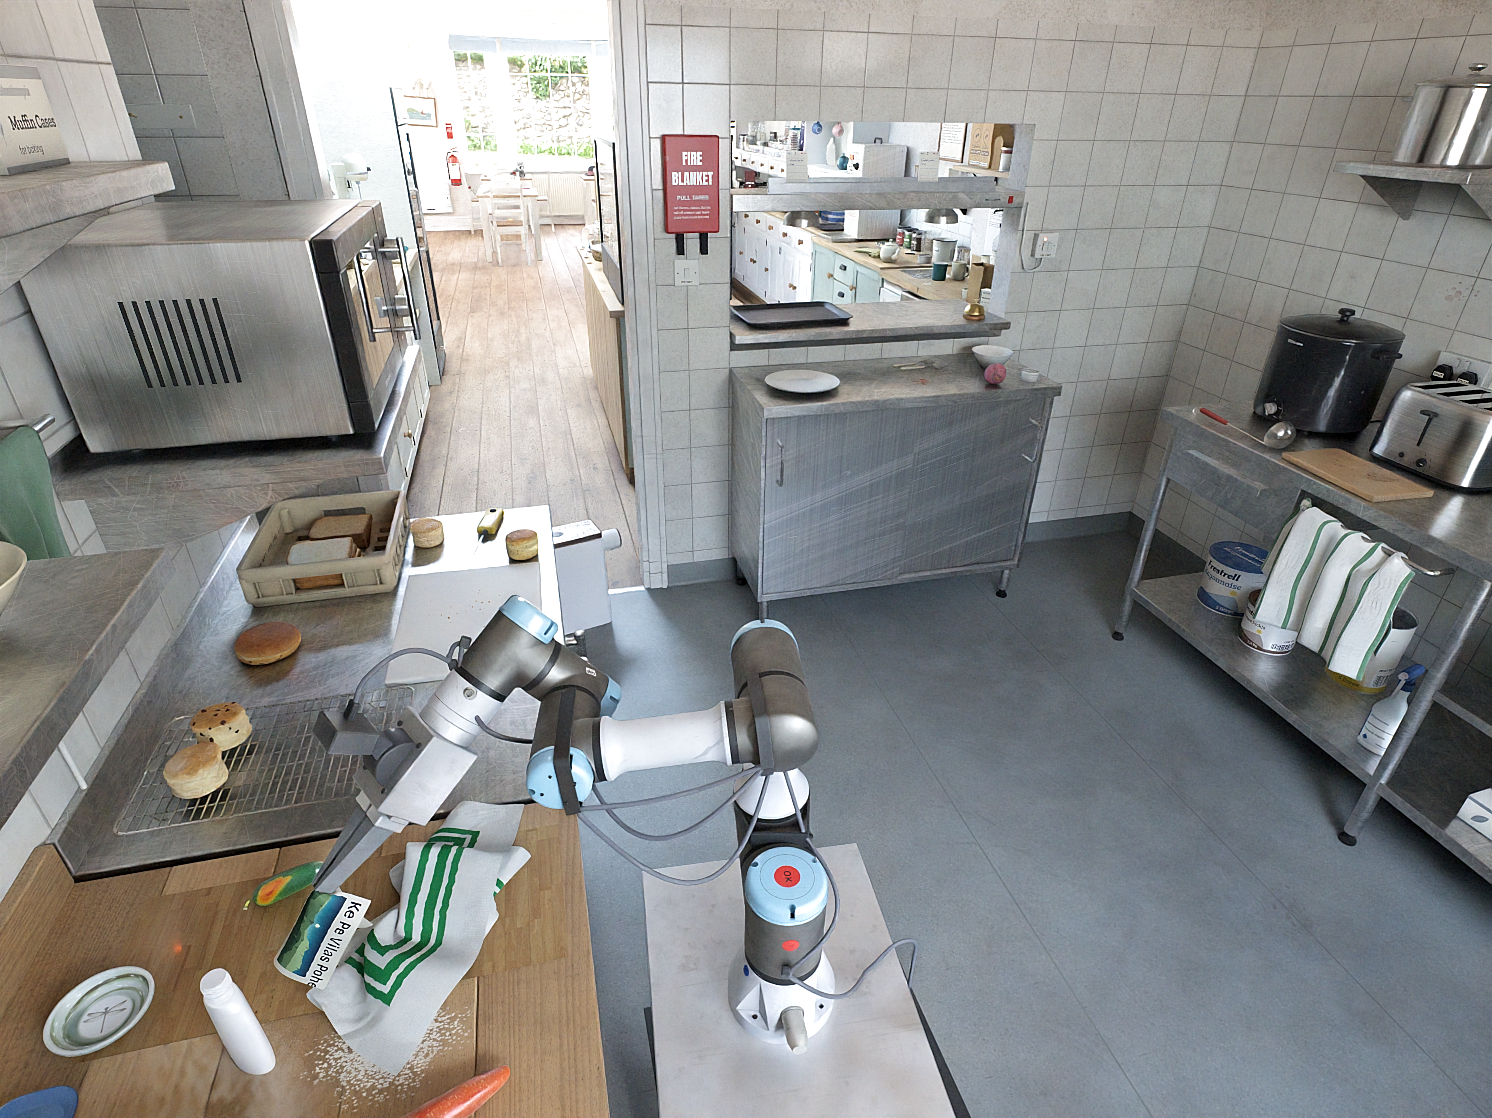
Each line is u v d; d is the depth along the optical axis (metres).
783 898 0.853
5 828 0.924
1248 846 2.218
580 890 1.009
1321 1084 1.676
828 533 2.943
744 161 8.346
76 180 0.721
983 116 2.775
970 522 3.111
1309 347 2.369
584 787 0.760
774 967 0.887
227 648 1.437
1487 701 1.915
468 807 1.111
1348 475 2.140
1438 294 2.413
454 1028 0.857
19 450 0.930
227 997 0.765
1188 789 2.401
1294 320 2.448
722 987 0.983
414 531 1.741
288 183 2.352
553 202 12.639
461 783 1.163
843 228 6.235
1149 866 2.156
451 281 8.812
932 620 3.168
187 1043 0.838
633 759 0.778
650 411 2.973
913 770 2.456
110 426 1.129
